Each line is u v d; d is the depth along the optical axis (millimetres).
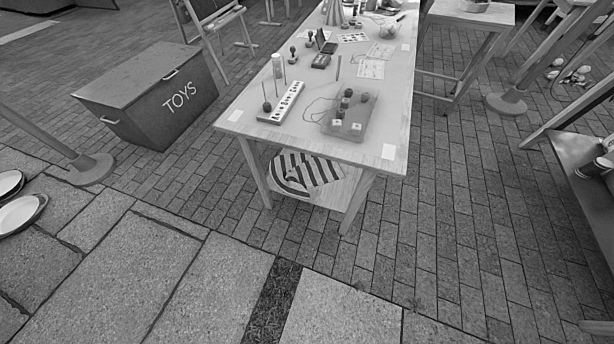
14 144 1678
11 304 1002
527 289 947
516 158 1381
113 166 1472
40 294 1018
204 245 1126
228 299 971
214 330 904
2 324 951
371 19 1129
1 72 2441
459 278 983
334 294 961
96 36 2971
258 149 1528
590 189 1009
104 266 1084
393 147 577
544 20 2640
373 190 1283
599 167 986
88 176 1388
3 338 920
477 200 1213
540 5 1761
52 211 1293
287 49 960
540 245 1052
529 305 908
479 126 1572
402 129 618
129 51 2626
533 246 1051
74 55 2625
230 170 1424
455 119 1629
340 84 771
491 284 961
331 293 964
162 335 902
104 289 1019
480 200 1213
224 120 678
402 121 638
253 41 2646
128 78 1366
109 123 1448
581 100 1106
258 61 2326
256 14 3221
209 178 1392
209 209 1259
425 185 1289
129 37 2896
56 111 1923
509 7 1263
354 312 917
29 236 1200
